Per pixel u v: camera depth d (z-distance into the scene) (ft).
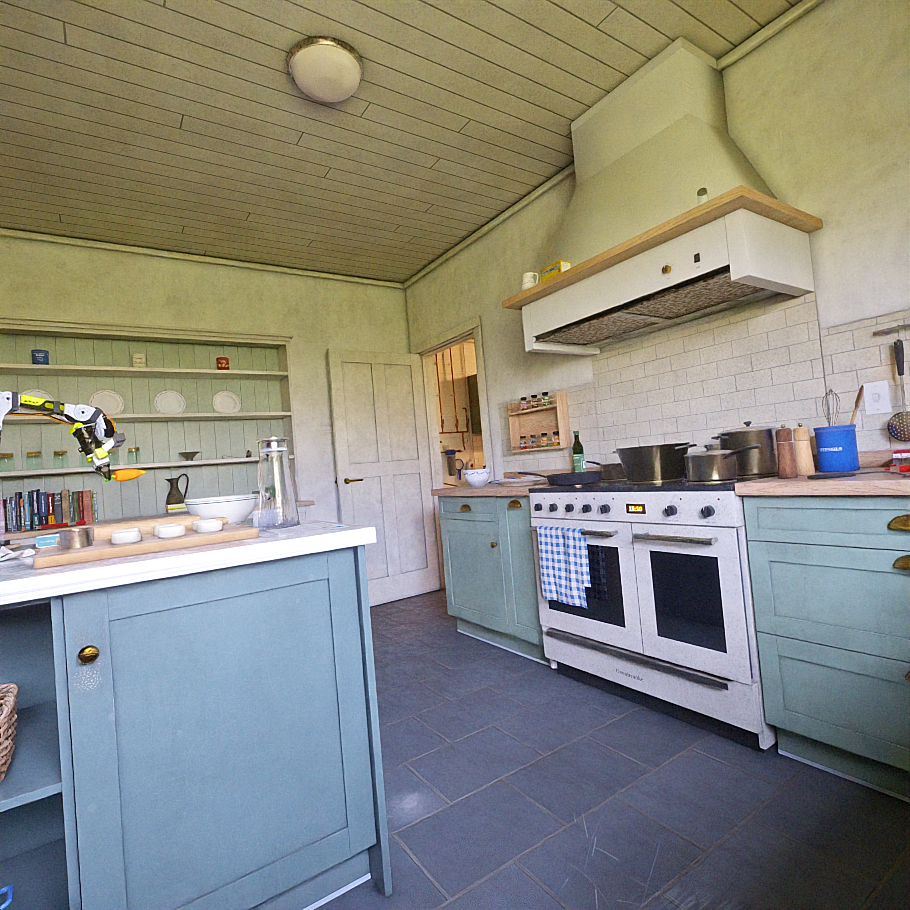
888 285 6.087
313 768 4.092
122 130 7.872
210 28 6.250
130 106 7.398
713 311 7.649
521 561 8.860
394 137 8.585
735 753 5.805
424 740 6.650
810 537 5.186
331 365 13.337
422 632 11.051
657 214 7.014
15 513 9.672
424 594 14.378
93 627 3.369
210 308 12.441
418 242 12.636
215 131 8.070
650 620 6.606
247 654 3.888
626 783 5.443
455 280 13.267
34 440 10.401
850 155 6.321
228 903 3.678
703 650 6.035
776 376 7.113
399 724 7.126
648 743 6.149
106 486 11.001
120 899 3.343
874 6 6.056
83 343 10.961
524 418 11.336
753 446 5.595
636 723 6.623
